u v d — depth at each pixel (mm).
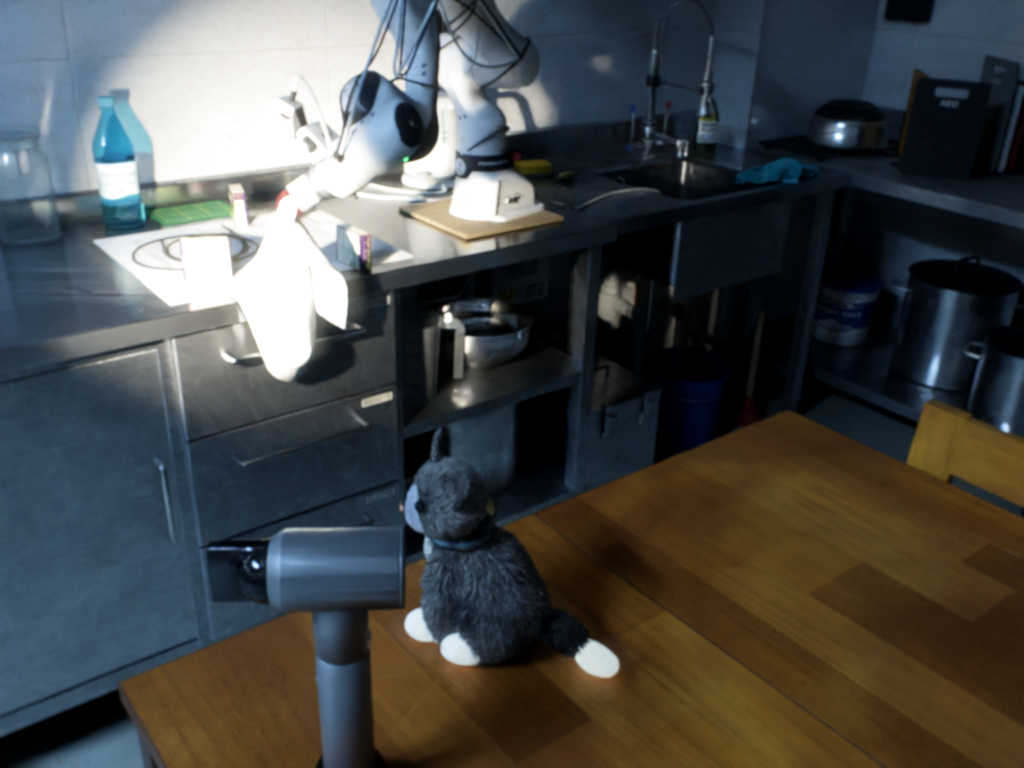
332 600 732
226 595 754
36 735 1915
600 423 2619
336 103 2424
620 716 969
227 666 1015
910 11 3209
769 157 3055
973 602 1154
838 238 3625
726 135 3222
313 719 952
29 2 1932
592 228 2156
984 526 1306
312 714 958
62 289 1703
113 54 2063
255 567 729
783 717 974
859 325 3349
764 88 3127
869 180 2856
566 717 965
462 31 1949
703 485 1380
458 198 2164
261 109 2309
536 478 2543
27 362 1491
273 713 957
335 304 1734
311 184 1580
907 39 3296
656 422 2774
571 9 2769
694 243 2579
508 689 998
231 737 928
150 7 2074
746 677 1025
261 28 2239
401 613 1103
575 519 1290
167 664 1015
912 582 1187
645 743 937
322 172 1555
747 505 1335
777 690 1010
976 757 934
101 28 2030
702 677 1023
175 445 1739
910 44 3292
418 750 920
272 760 904
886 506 1344
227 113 2261
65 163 2082
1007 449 1352
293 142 2390
